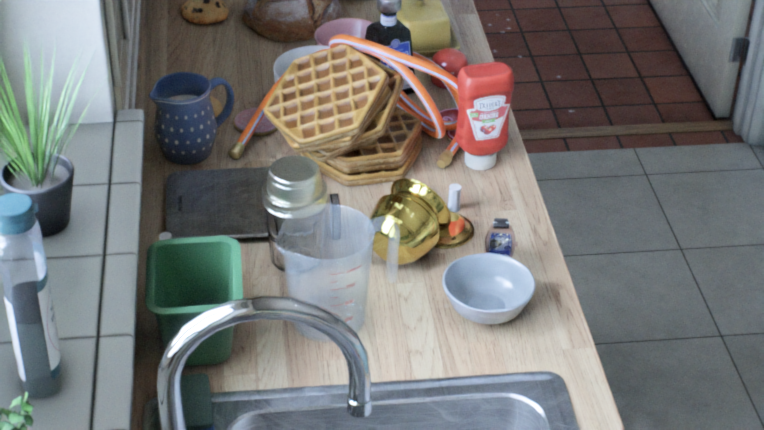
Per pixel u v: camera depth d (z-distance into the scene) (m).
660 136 3.902
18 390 1.485
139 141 1.879
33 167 1.636
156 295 1.734
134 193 1.780
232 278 1.759
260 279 1.914
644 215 3.597
